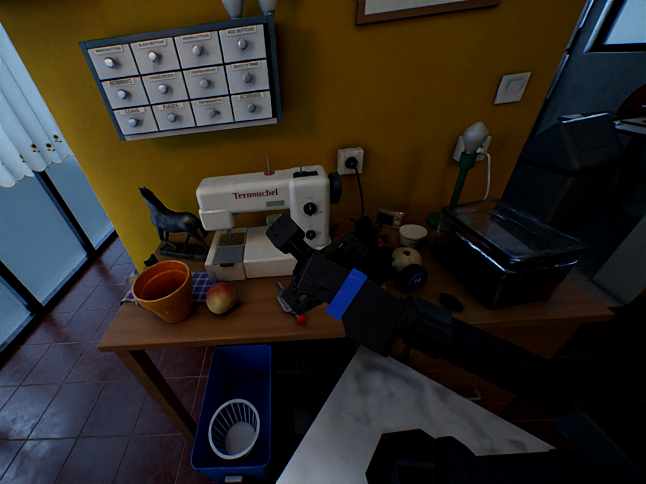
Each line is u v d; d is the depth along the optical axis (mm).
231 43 616
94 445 1154
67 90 830
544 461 308
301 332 634
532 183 1617
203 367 1396
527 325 609
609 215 2061
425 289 700
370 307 265
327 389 1237
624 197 2035
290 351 1416
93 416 1254
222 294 675
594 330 1327
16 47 766
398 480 462
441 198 1046
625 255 1404
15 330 1702
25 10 718
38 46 765
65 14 723
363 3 698
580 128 1427
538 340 670
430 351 253
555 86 2469
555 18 724
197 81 661
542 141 1519
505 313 615
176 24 734
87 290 2019
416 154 944
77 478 1064
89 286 2057
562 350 1263
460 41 754
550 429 1025
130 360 735
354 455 556
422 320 257
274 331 645
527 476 315
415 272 666
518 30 739
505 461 345
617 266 1442
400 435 568
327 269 281
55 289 2001
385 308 262
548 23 730
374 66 790
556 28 737
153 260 766
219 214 726
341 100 844
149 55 612
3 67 1606
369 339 262
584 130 1428
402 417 603
